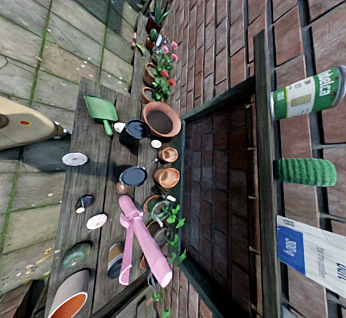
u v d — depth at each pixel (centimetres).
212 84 51.0
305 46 27.4
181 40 79.4
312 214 23.8
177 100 75.4
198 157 53.4
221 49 48.5
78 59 92.0
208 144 49.0
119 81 115.5
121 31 119.2
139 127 28.2
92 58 99.1
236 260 35.2
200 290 38.4
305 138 25.6
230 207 38.9
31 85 73.8
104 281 36.6
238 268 34.3
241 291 33.0
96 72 100.9
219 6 51.8
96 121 36.8
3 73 66.4
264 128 19.5
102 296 36.0
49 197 77.4
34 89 74.7
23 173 70.0
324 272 14.6
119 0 119.0
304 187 25.1
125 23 122.9
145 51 90.8
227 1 49.0
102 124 38.0
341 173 21.3
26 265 69.4
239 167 37.1
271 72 32.8
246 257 33.0
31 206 71.7
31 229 71.3
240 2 43.2
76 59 91.1
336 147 22.2
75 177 32.5
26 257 69.5
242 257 33.9
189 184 57.3
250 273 32.2
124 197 38.7
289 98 18.4
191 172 57.5
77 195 32.6
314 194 23.8
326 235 15.6
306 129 25.6
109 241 38.1
